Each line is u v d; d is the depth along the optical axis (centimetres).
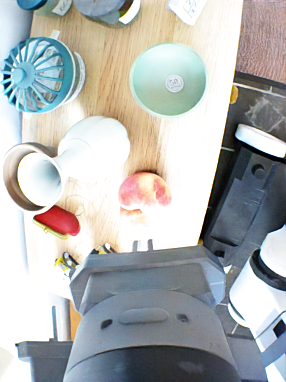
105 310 12.8
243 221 96.0
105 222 51.8
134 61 40.4
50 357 30.1
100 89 43.2
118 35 39.3
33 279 63.2
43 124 47.9
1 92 43.3
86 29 40.0
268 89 94.5
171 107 40.5
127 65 40.8
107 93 43.2
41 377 27.7
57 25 40.6
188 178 45.1
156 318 11.2
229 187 93.4
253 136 85.5
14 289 60.7
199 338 10.5
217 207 98.1
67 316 102.3
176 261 19.5
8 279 57.6
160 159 45.1
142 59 37.9
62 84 35.4
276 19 82.5
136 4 32.9
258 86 95.2
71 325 99.9
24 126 49.0
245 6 83.9
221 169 110.7
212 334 11.3
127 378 8.1
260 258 56.7
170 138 43.5
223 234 99.6
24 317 67.1
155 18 37.0
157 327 10.7
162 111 40.3
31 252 59.9
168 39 37.9
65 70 34.7
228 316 136.4
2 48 39.4
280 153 85.6
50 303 83.9
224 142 106.6
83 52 41.5
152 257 20.4
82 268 19.8
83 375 9.0
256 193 91.2
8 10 36.7
